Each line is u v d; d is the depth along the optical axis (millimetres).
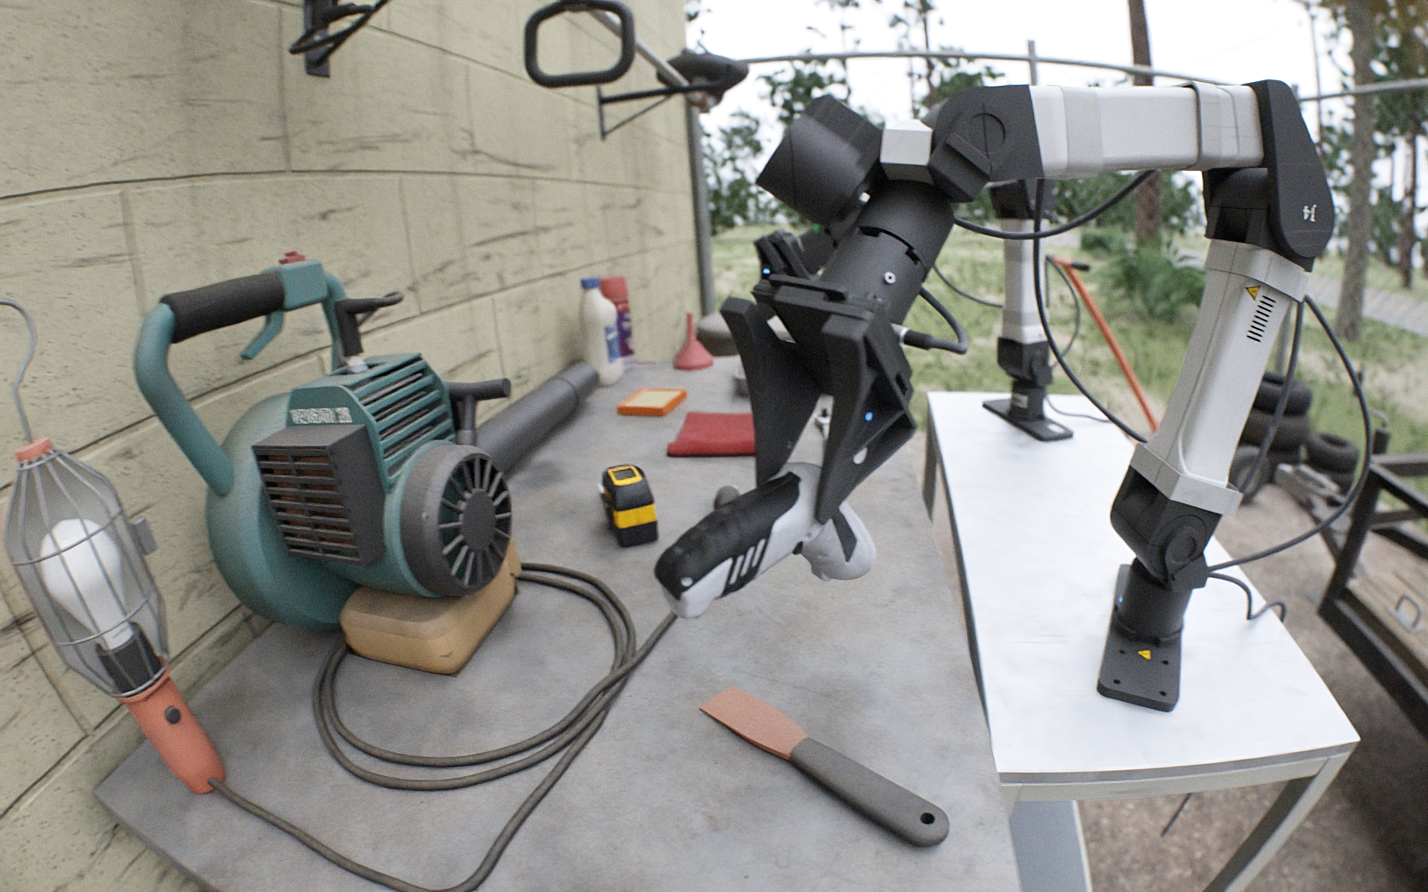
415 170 730
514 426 803
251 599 390
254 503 371
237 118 429
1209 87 265
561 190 1212
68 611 221
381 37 615
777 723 366
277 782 312
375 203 657
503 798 323
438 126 769
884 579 526
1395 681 609
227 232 443
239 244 460
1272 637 385
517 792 328
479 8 827
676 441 883
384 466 384
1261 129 261
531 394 912
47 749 234
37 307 260
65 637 232
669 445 847
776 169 328
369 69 606
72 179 273
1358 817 634
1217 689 354
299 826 281
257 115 453
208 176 410
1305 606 1273
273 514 369
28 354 204
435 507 391
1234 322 319
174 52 338
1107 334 2038
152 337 298
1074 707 380
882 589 512
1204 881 686
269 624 494
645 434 938
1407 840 518
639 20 1700
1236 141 271
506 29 922
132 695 250
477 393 453
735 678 424
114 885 247
